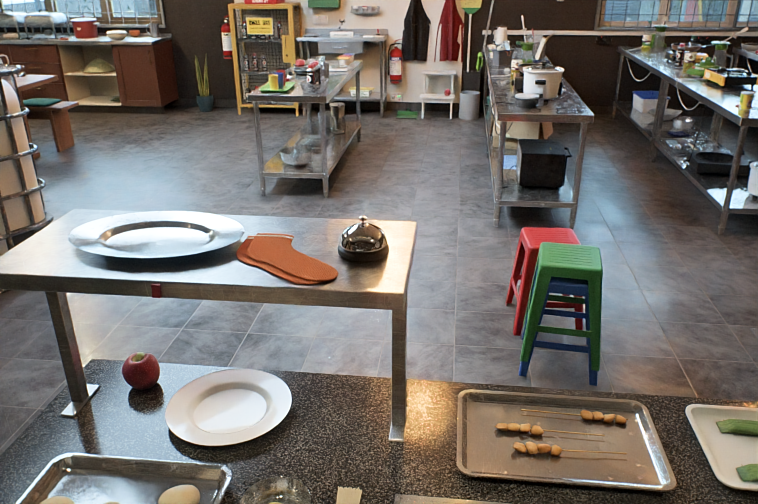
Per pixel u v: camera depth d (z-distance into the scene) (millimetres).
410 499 1035
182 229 1188
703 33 7309
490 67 5977
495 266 3980
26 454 1175
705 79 5323
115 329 3326
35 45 7757
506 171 5079
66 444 1199
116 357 3091
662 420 1251
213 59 8112
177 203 5046
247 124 7458
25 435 1222
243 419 1255
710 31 7319
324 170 5042
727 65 7441
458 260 4063
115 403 1309
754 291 3663
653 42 7062
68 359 1259
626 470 1127
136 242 1134
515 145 5630
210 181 5543
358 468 1138
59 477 1117
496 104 4460
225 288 992
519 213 4805
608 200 5051
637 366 2998
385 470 1133
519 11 7470
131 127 7357
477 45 7675
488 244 4287
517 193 4603
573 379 2908
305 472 1130
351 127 6440
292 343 3195
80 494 1084
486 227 4558
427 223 4634
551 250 2875
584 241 4323
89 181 5563
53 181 5569
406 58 7775
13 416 2695
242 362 3047
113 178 5636
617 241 4320
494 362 3034
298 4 7623
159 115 7919
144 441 1205
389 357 3078
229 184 5466
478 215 4772
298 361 3051
